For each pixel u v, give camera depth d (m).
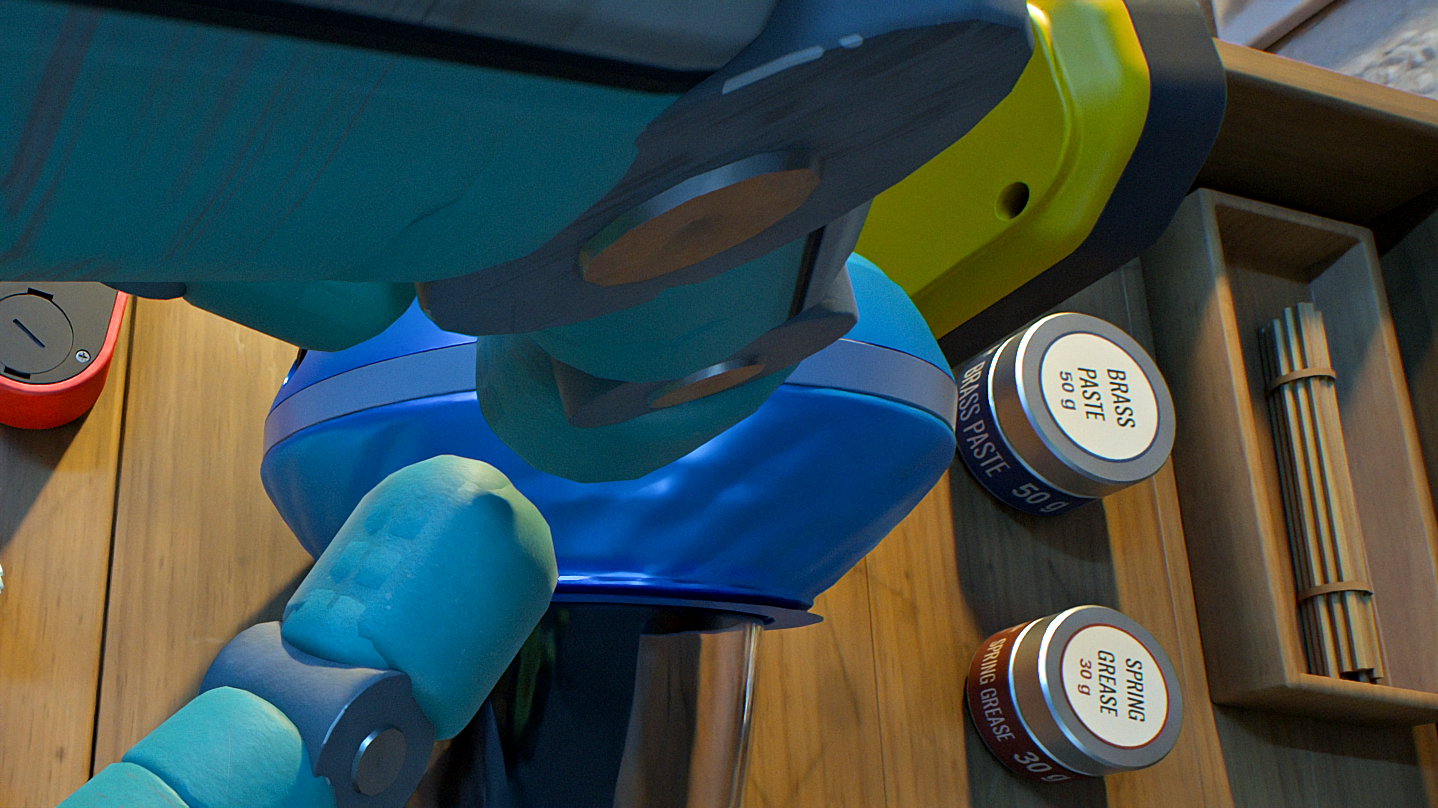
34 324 0.280
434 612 0.090
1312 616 0.359
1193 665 0.357
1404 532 0.367
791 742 0.321
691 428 0.070
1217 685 0.353
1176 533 0.369
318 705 0.088
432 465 0.094
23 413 0.285
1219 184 0.393
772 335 0.056
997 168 0.221
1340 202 0.397
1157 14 0.206
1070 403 0.336
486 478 0.093
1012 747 0.325
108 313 0.285
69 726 0.280
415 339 0.191
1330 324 0.394
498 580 0.091
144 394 0.304
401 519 0.093
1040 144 0.212
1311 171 0.384
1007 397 0.338
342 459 0.207
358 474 0.206
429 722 0.094
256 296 0.103
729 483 0.180
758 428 0.173
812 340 0.060
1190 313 0.375
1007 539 0.354
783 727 0.321
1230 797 0.348
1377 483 0.375
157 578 0.293
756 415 0.172
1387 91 0.363
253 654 0.095
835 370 0.173
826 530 0.192
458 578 0.090
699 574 0.194
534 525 0.092
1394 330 0.395
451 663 0.090
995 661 0.328
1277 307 0.396
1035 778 0.330
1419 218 0.391
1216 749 0.351
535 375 0.072
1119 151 0.206
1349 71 0.439
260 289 0.102
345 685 0.088
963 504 0.353
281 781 0.086
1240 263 0.397
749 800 0.314
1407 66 0.420
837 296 0.056
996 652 0.329
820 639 0.331
